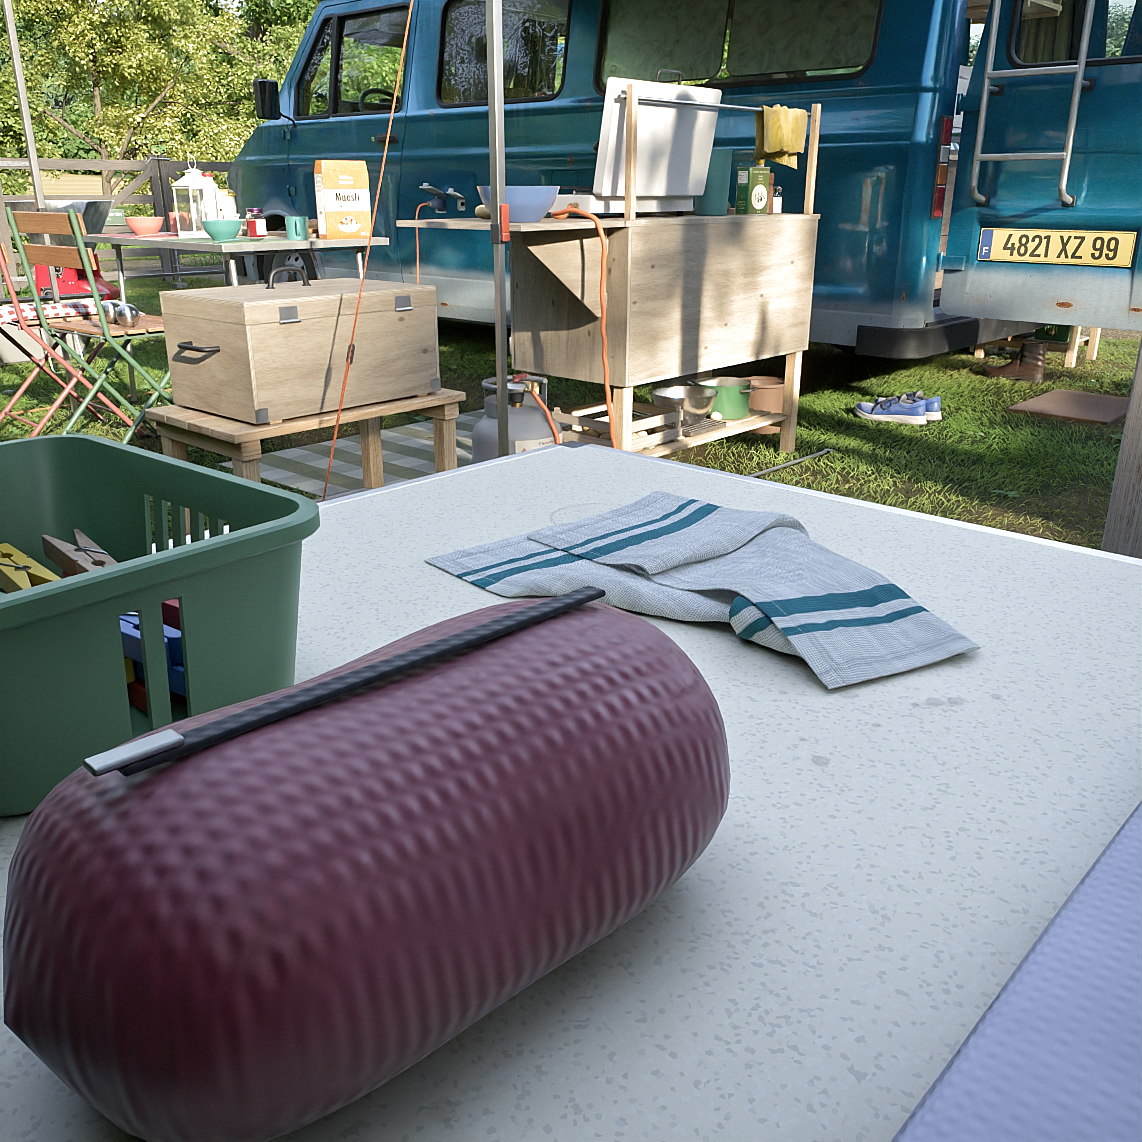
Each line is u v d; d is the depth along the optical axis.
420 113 5.347
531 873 0.225
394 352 2.334
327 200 3.780
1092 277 3.538
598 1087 0.224
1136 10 4.490
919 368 5.340
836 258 3.994
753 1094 0.223
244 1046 0.180
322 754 0.212
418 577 0.517
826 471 3.429
